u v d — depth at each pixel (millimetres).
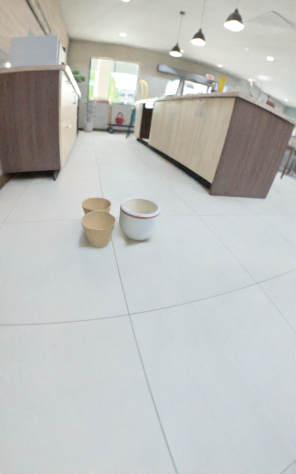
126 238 888
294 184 3155
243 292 680
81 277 655
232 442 257
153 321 547
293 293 689
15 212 949
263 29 1719
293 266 859
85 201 908
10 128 1038
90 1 1697
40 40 787
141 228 801
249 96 1036
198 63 4338
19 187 1237
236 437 266
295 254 963
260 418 298
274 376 394
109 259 755
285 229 1235
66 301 560
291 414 290
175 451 249
